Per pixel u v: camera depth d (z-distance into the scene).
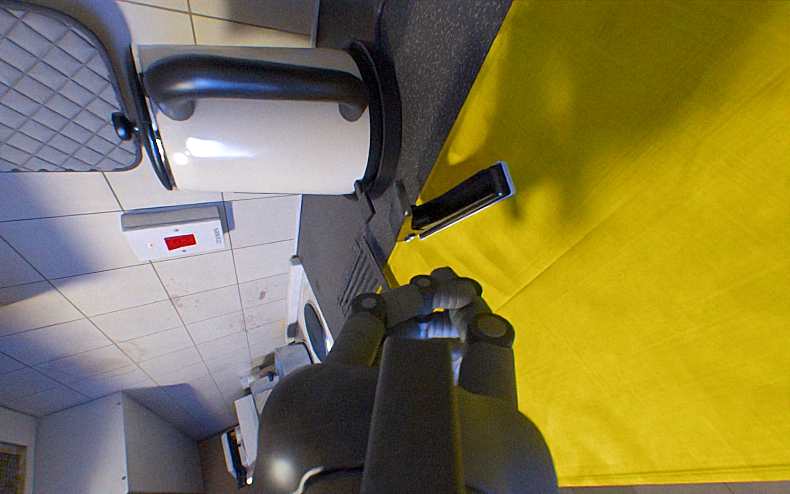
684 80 0.132
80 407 0.909
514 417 0.082
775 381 0.128
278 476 0.074
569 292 0.196
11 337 0.602
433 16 0.243
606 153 0.162
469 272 0.270
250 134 0.255
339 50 0.313
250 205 0.620
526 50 0.186
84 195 0.457
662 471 0.173
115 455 0.872
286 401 0.074
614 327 0.178
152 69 0.177
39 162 0.369
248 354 1.210
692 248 0.141
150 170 0.474
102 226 0.509
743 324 0.133
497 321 0.147
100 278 0.590
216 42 0.387
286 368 0.941
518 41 0.189
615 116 0.155
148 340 0.823
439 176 0.276
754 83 0.116
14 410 0.786
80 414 0.900
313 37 0.425
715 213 0.133
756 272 0.126
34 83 0.313
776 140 0.115
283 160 0.280
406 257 0.353
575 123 0.172
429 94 0.266
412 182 0.314
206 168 0.258
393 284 0.394
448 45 0.237
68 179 0.431
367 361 0.121
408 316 0.151
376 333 0.132
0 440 0.721
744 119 0.120
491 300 0.255
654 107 0.142
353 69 0.292
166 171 0.247
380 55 0.299
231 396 1.522
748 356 0.134
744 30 0.115
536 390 0.236
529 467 0.074
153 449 1.110
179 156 0.242
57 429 0.866
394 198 0.202
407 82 0.287
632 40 0.143
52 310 0.597
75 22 0.294
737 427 0.142
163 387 1.089
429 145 0.280
